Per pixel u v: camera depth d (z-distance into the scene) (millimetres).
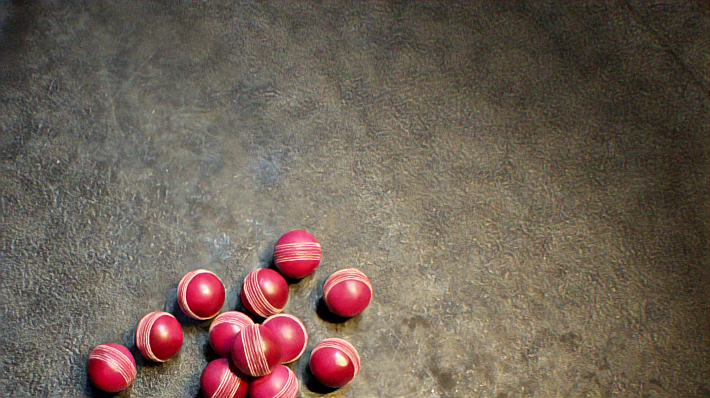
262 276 1056
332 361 1027
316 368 1042
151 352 1046
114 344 1046
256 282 1054
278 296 1057
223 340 1040
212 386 1022
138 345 1054
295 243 1063
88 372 1040
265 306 1059
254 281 1056
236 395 1028
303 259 1065
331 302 1067
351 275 1056
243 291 1069
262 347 977
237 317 1044
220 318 1051
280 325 1038
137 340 1052
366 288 1058
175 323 1053
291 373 1037
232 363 1033
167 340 1039
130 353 1052
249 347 979
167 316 1053
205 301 1052
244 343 982
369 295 1066
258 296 1053
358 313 1077
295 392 1035
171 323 1047
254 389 1031
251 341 980
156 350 1042
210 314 1071
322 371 1036
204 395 1043
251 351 978
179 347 1061
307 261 1068
